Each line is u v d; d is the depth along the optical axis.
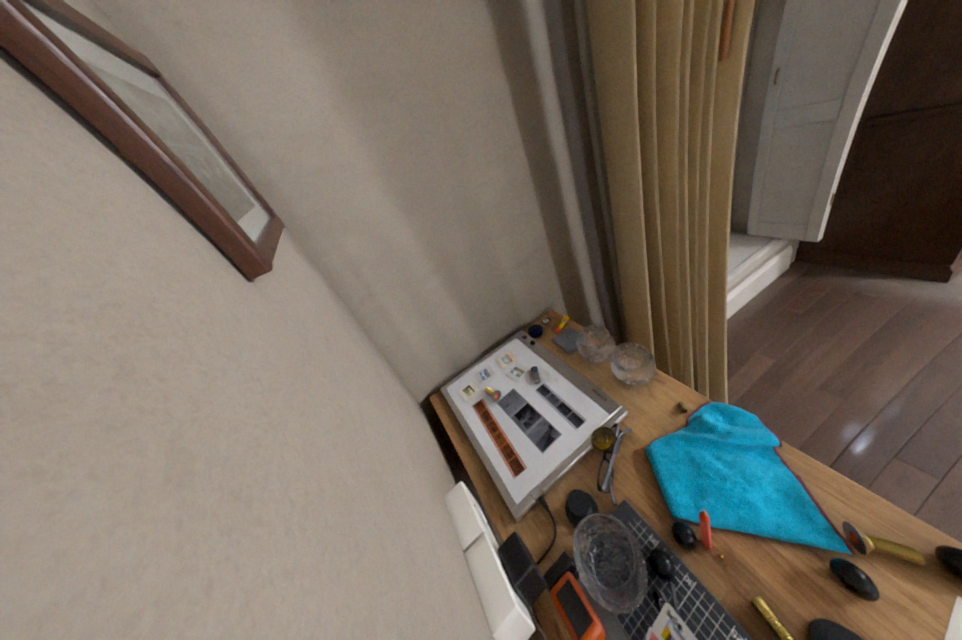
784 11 1.412
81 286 0.141
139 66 0.365
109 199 0.195
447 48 0.707
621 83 0.611
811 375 1.496
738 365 1.623
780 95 1.528
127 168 0.236
